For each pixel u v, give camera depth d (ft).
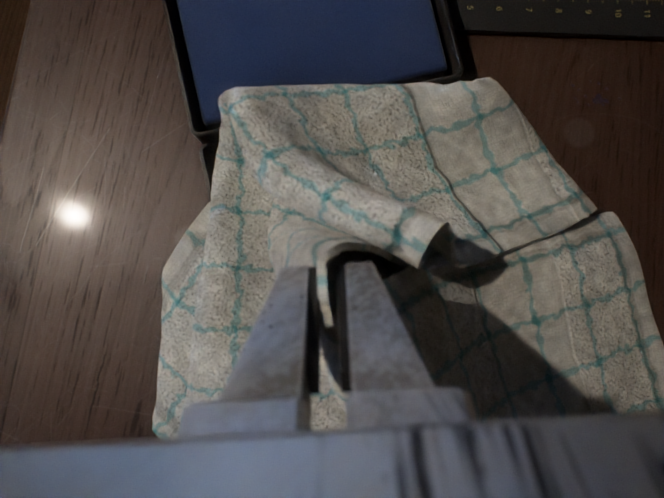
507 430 0.175
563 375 0.616
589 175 0.689
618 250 0.653
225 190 0.638
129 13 0.711
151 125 0.695
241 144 0.507
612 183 0.688
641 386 0.650
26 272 0.676
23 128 0.695
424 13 0.649
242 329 0.601
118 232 0.681
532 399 0.597
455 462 0.167
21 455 0.180
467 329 0.543
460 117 0.609
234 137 0.612
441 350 0.488
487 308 0.577
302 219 0.619
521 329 0.600
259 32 0.648
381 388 0.268
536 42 0.707
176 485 0.167
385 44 0.647
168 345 0.639
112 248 0.679
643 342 0.657
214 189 0.637
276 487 0.165
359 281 0.351
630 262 0.656
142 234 0.681
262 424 0.247
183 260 0.640
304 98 0.568
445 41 0.666
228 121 0.597
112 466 0.174
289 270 0.368
